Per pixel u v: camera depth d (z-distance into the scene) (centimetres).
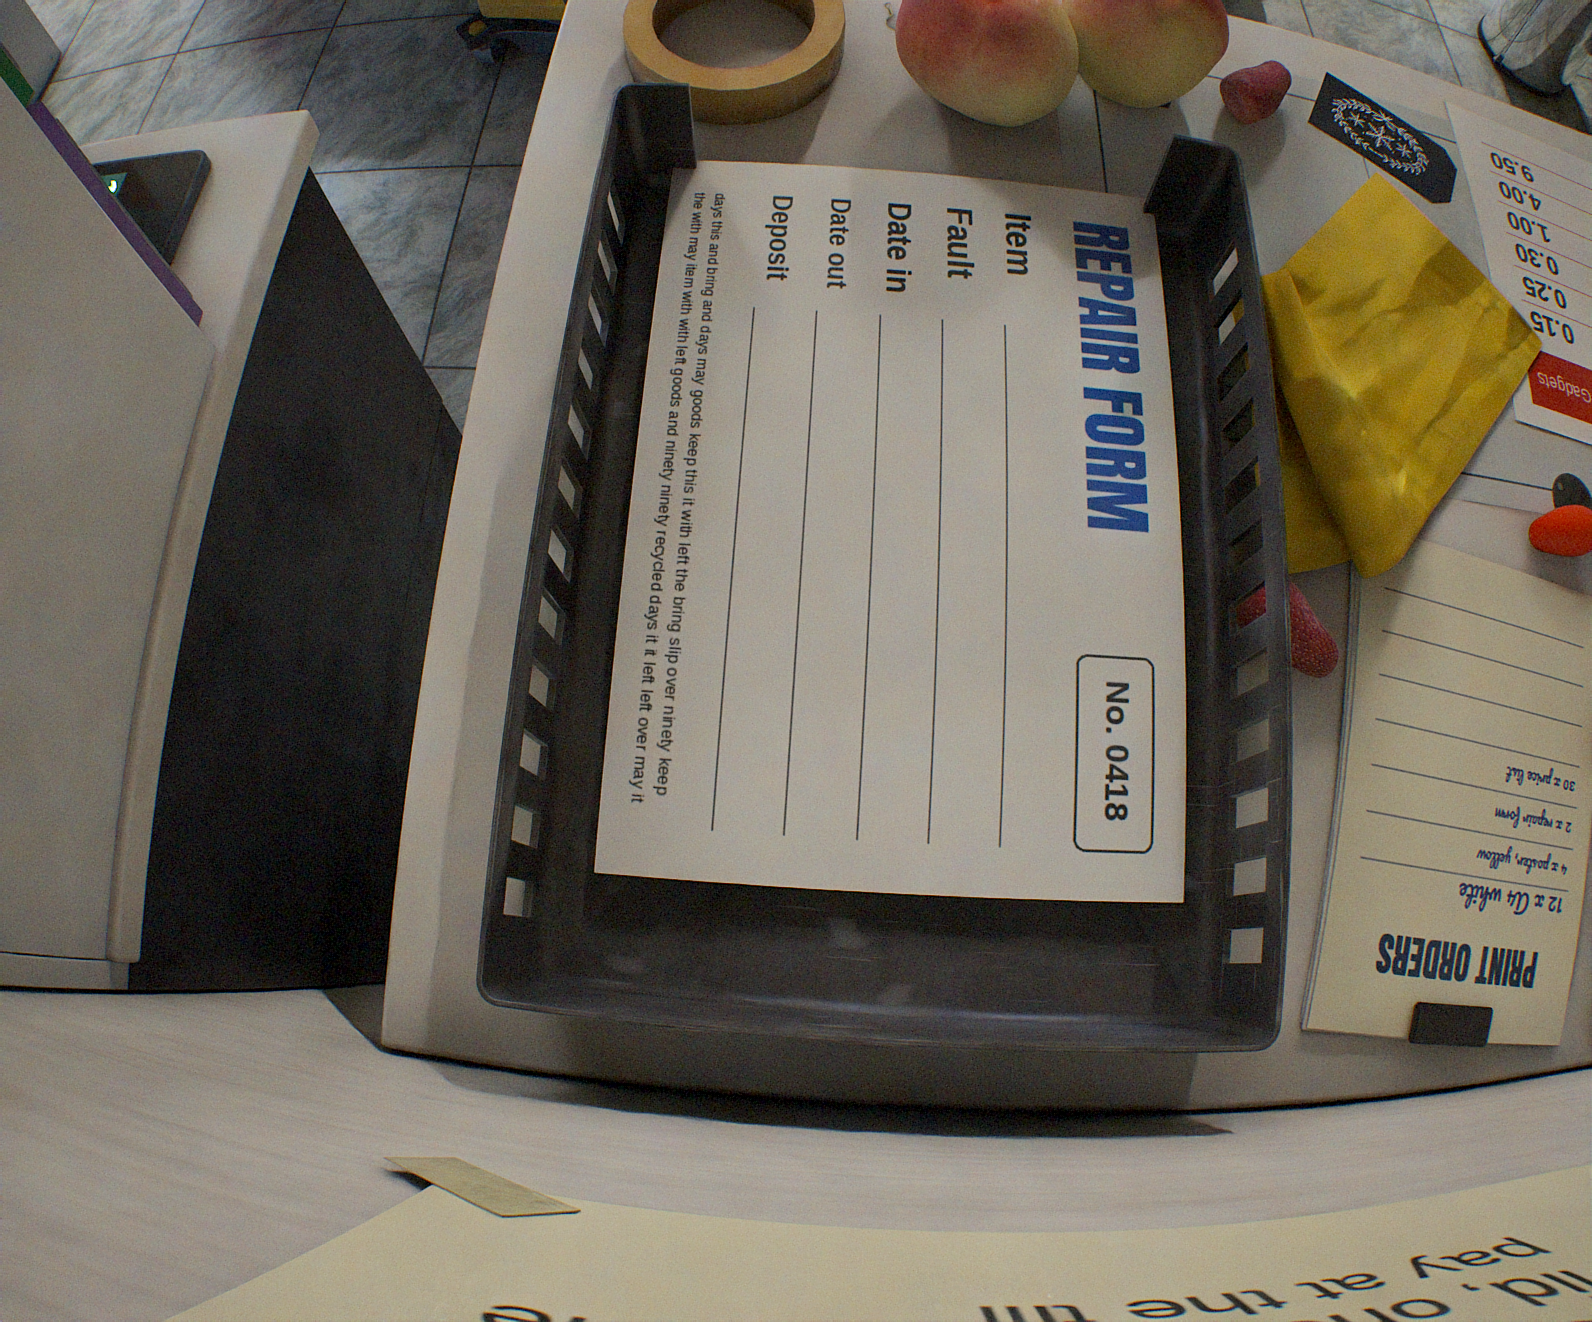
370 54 161.1
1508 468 44.9
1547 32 147.4
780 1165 27.8
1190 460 44.5
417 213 152.3
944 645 41.9
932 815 40.4
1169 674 41.5
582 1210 19.9
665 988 39.8
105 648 38.4
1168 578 42.4
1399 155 49.2
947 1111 39.9
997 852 40.0
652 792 40.7
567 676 42.4
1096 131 49.1
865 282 45.6
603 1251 17.2
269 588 52.9
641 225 47.3
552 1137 28.4
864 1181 26.4
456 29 149.8
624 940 40.3
